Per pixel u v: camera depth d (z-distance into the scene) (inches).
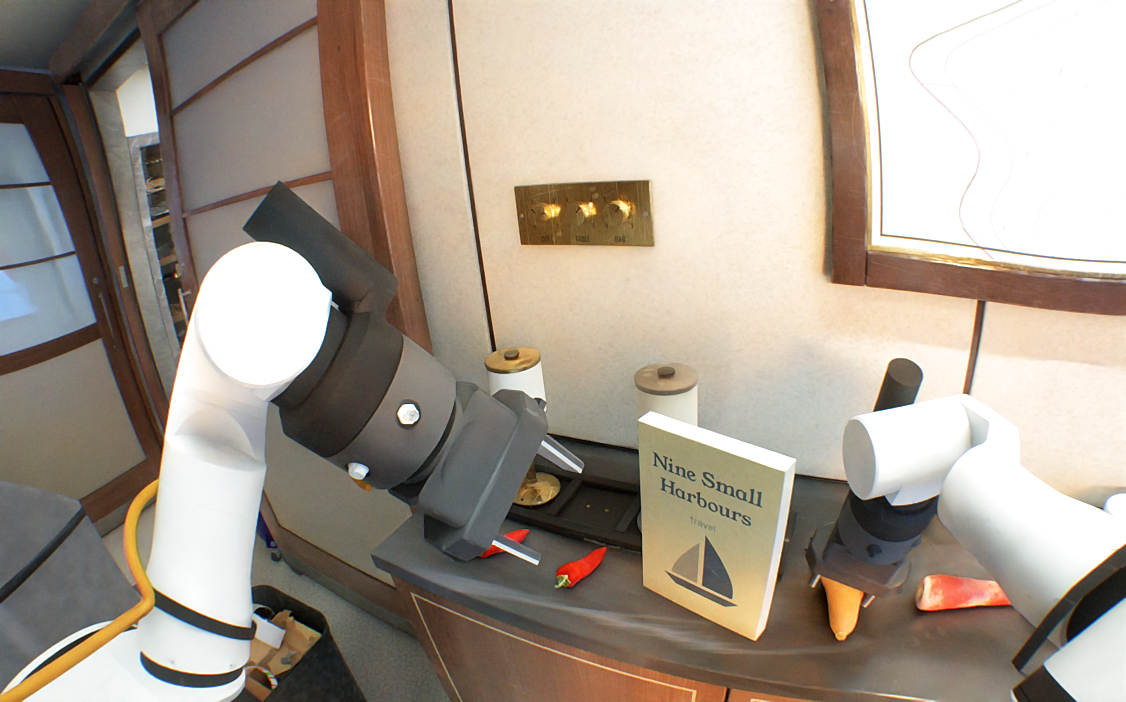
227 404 11.21
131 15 46.84
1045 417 21.29
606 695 24.39
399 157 34.79
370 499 50.43
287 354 8.87
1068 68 15.36
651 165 27.59
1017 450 10.94
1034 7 15.15
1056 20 15.00
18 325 171.27
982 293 20.39
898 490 13.82
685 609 22.88
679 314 30.20
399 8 30.15
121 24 48.67
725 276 28.11
